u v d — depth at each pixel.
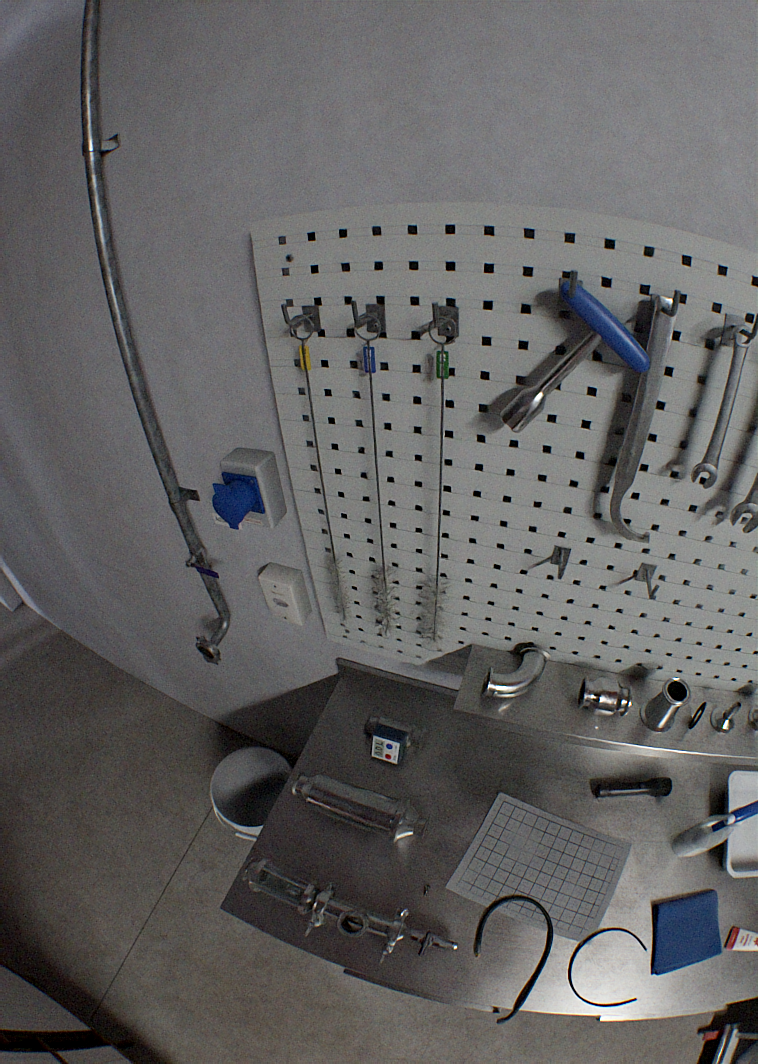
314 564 0.729
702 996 0.301
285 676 1.136
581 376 0.396
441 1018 0.799
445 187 0.345
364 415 0.516
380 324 0.412
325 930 0.537
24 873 1.027
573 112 0.251
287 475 0.665
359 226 0.373
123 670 1.987
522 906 0.550
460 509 0.553
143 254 0.491
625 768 0.736
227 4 0.216
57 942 0.822
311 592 0.835
